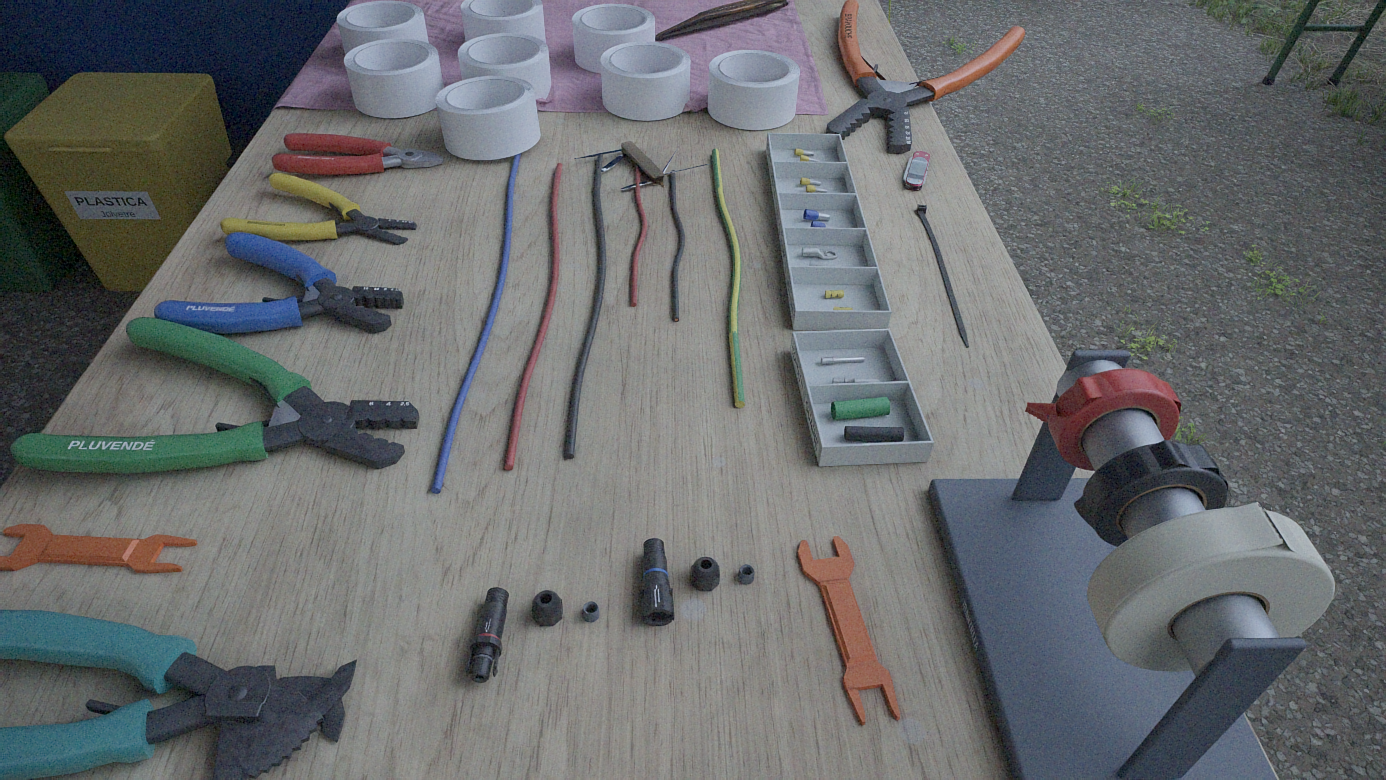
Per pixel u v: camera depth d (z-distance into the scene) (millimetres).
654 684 477
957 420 633
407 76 934
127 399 630
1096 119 2787
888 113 979
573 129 951
